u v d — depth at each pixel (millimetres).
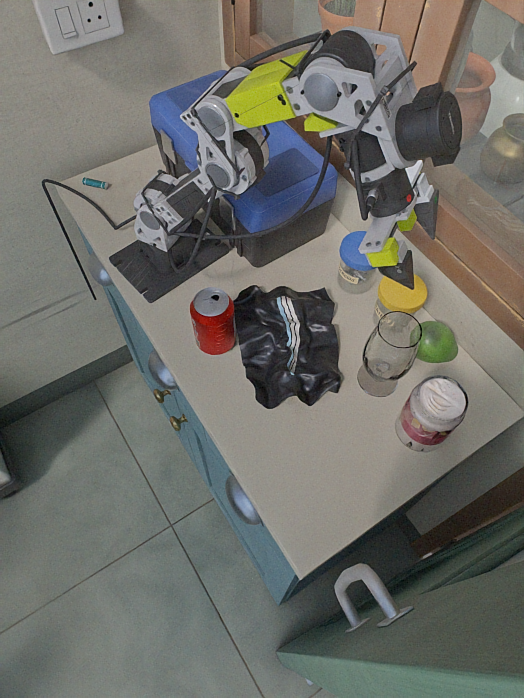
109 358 1675
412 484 730
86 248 1273
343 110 490
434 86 478
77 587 1402
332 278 916
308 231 924
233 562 1443
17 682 1289
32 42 867
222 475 982
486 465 956
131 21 932
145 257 914
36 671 1301
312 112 533
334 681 397
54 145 1026
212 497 1534
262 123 557
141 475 1563
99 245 944
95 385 1716
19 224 1115
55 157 1046
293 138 881
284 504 712
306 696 1287
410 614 323
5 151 979
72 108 990
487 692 121
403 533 1493
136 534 1475
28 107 943
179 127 893
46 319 1380
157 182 789
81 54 926
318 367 798
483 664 127
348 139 528
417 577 945
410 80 512
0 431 1555
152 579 1416
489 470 955
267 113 544
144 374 1580
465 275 751
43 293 1304
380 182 551
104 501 1521
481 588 250
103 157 1108
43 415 1656
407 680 187
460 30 585
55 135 1011
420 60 638
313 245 955
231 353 833
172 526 1491
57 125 998
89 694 1279
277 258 934
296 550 681
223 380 808
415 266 856
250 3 895
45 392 1618
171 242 851
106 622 1360
